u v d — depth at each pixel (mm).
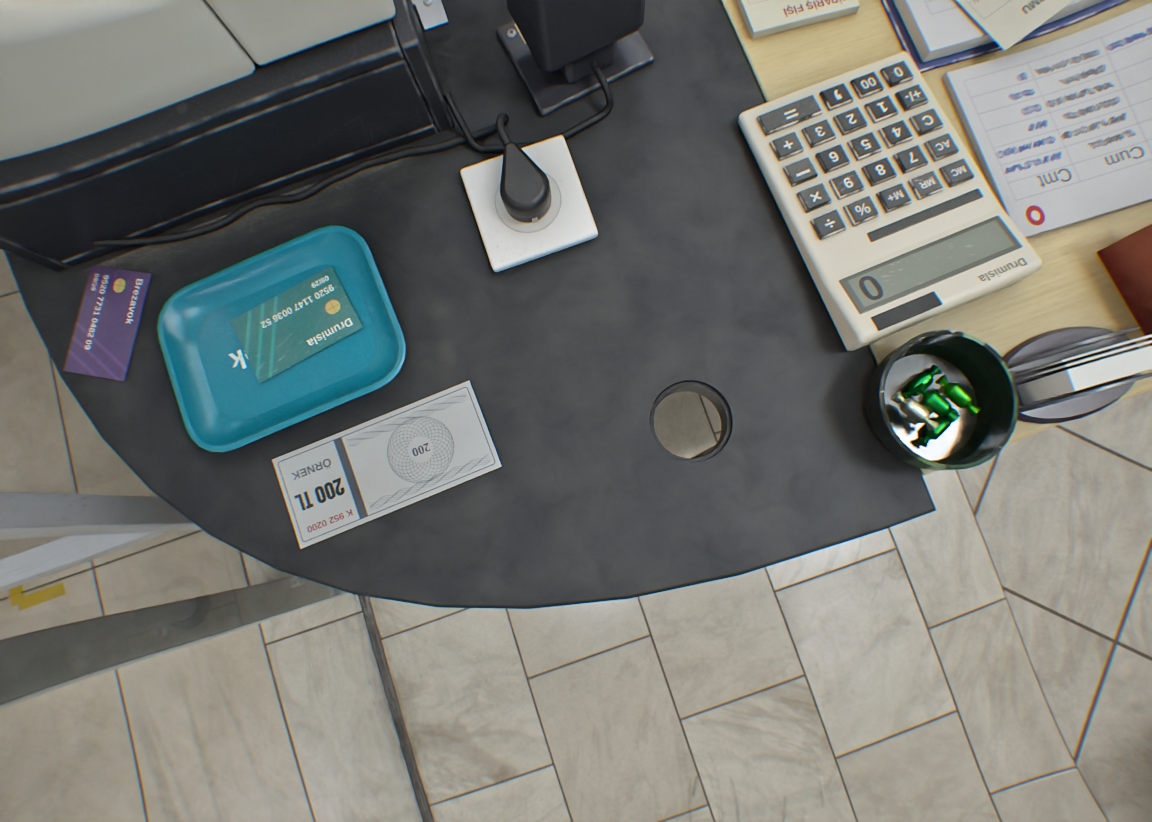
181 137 417
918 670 1134
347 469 471
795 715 1133
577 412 471
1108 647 1124
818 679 1140
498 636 1175
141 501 936
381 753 1154
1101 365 396
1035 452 1180
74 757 1175
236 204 507
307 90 418
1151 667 1117
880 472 455
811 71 502
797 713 1133
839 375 466
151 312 497
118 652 611
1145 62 484
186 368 478
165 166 437
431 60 496
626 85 507
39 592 1222
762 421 464
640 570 452
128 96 395
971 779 1102
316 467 472
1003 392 429
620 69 503
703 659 1154
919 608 1151
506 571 456
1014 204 472
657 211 491
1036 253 442
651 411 472
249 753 1163
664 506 458
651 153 498
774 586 1167
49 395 1282
